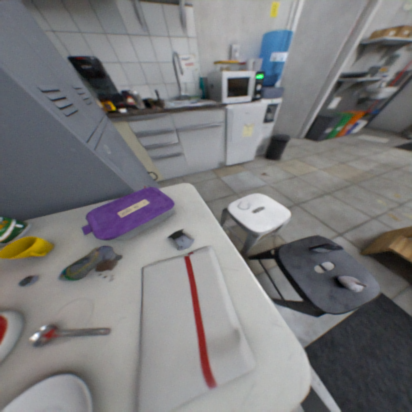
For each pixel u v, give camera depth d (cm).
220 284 23.0
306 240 55.6
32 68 25.4
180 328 19.0
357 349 58.0
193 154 142.6
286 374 16.2
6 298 23.0
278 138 165.2
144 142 113.5
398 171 162.6
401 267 82.3
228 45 114.7
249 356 16.1
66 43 85.9
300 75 205.5
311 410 21.6
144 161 128.1
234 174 169.0
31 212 38.6
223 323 19.3
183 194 42.7
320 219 111.7
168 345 17.6
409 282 76.2
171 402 14.4
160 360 16.5
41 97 23.6
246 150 168.4
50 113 23.9
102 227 27.2
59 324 20.2
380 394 49.7
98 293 23.1
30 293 23.4
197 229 32.4
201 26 100.8
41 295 23.1
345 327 63.2
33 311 21.5
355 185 144.6
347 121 225.1
